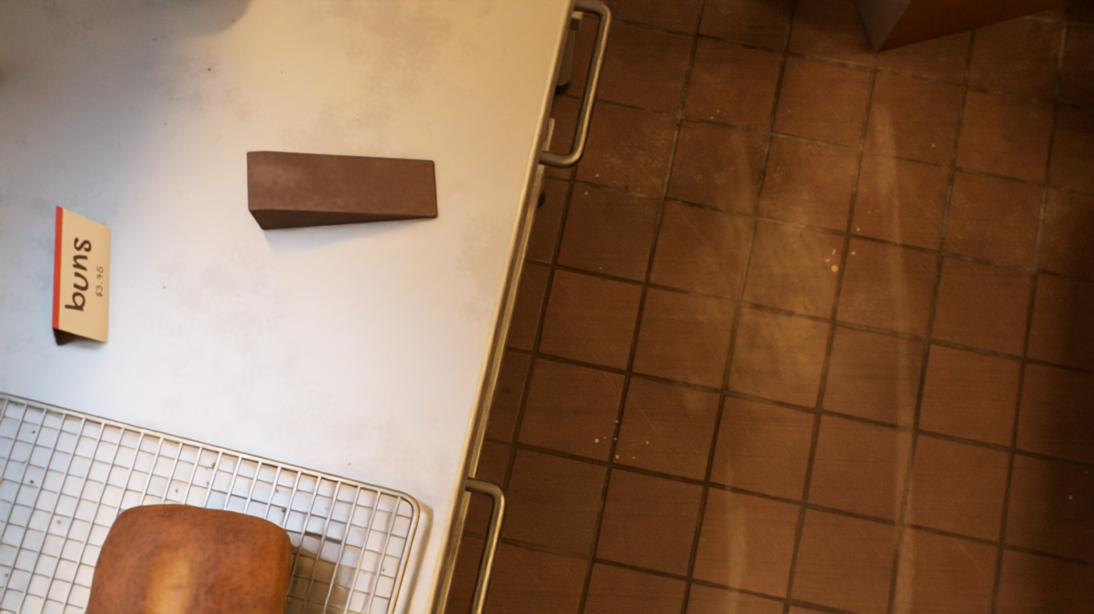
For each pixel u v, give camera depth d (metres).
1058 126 1.654
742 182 1.639
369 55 0.702
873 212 1.627
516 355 1.586
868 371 1.576
